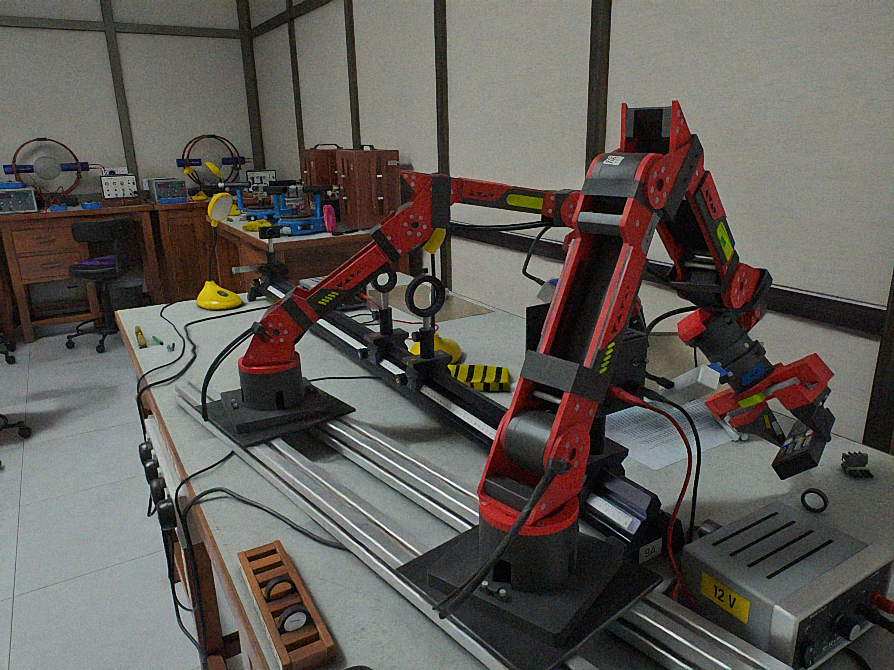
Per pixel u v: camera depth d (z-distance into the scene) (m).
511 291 2.760
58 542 2.258
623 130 0.647
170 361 1.406
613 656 0.597
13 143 4.652
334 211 3.437
